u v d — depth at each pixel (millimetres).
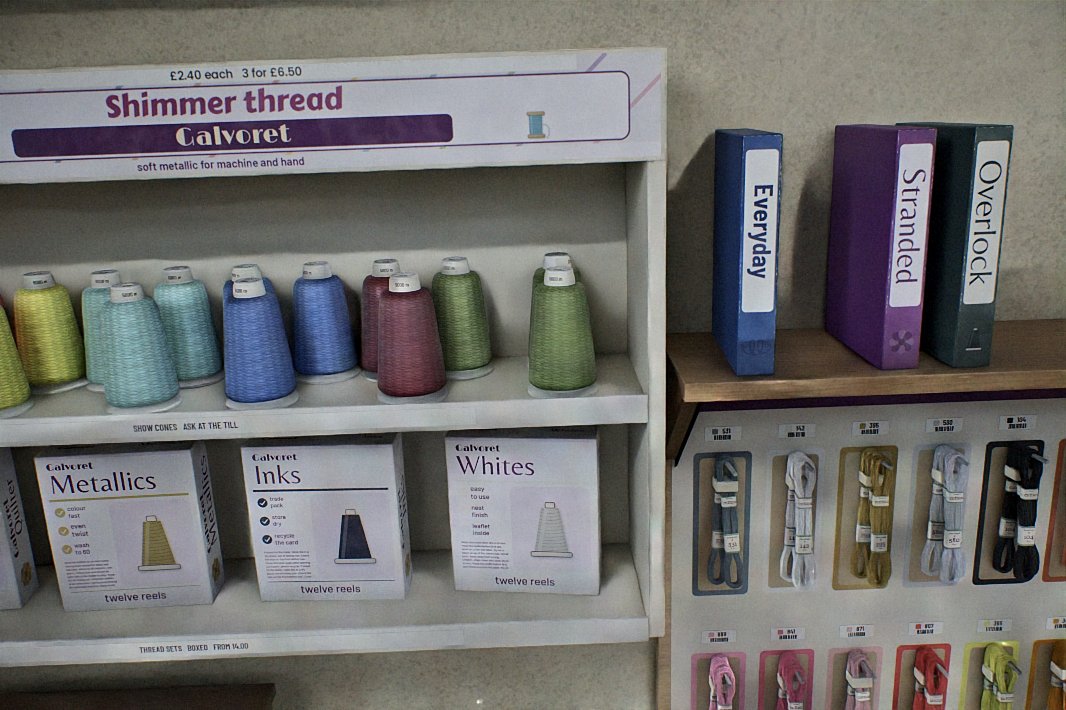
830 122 904
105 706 986
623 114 728
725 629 1033
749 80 891
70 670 1058
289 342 948
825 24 878
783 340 911
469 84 720
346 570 906
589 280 935
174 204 907
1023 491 950
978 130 745
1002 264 945
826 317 935
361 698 1075
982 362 800
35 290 869
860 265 837
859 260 839
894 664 1049
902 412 965
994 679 1024
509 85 721
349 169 737
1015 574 969
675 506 991
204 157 732
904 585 1021
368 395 842
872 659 1047
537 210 915
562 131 731
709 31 879
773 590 1021
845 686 1056
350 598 914
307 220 914
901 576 1018
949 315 801
